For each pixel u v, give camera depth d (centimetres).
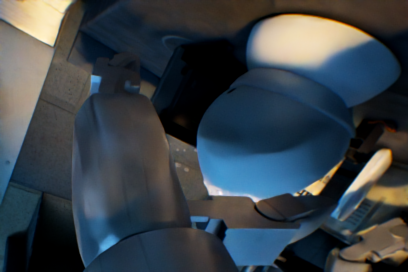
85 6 55.5
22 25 52.4
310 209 13.8
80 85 61.4
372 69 17.8
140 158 10.9
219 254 8.9
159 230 9.0
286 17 18.6
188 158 76.4
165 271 8.0
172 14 27.7
